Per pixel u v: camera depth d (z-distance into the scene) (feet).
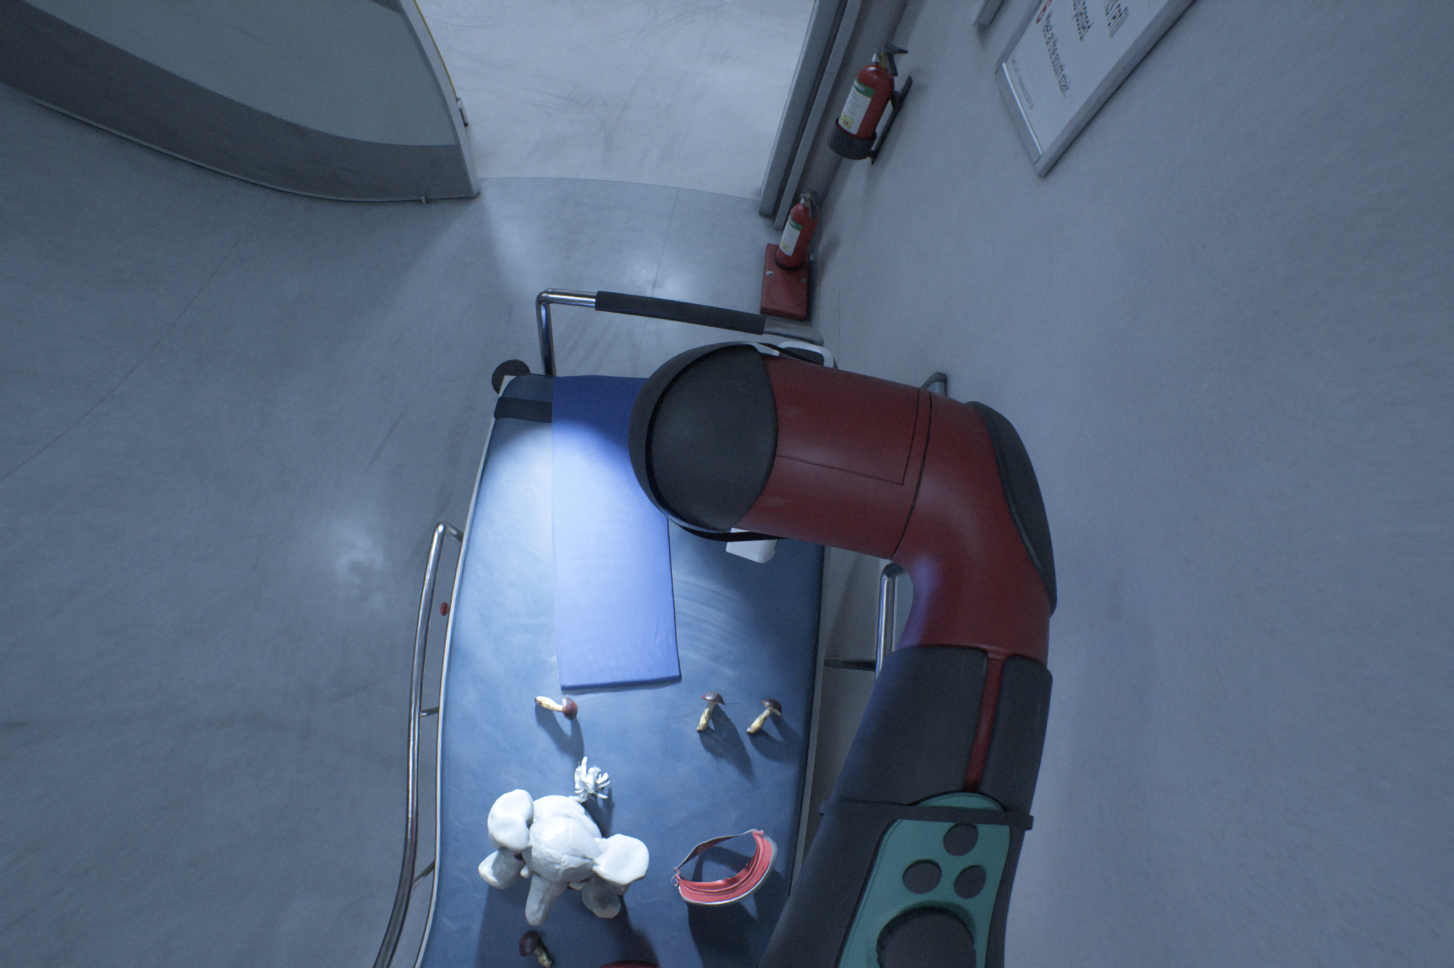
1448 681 0.663
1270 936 0.787
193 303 4.833
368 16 3.690
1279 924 0.778
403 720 4.148
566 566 2.433
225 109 4.655
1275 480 0.819
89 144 5.209
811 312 6.135
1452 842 0.667
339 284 5.252
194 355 4.657
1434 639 0.670
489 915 1.854
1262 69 0.982
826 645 3.969
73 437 4.245
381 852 3.687
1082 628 1.411
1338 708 0.722
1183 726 0.925
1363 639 0.708
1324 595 0.742
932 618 0.630
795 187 5.722
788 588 2.603
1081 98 1.416
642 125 6.814
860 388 0.721
